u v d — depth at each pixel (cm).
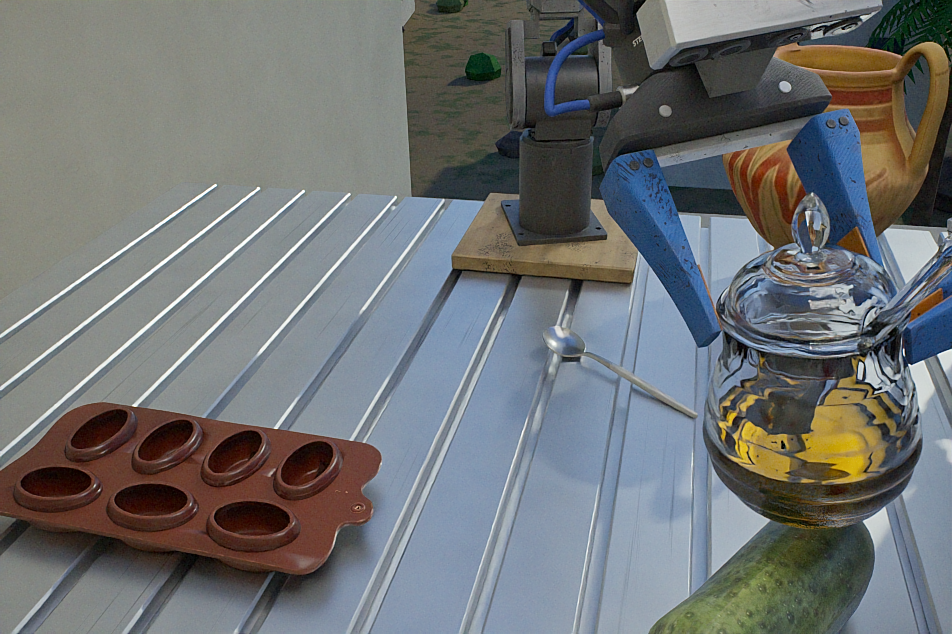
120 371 62.9
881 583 43.8
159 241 83.6
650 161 37.7
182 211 91.3
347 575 44.9
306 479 51.5
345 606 43.1
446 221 86.7
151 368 63.2
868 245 37.9
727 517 48.3
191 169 152.2
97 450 51.0
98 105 126.0
